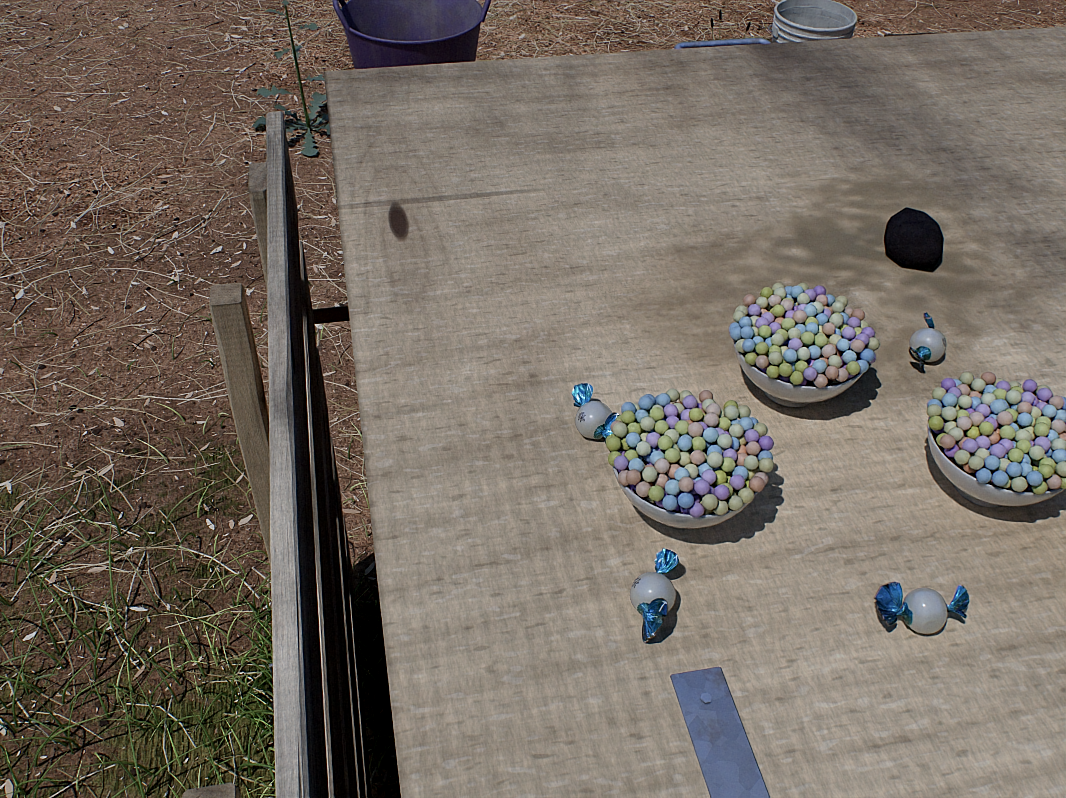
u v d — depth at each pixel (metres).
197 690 1.598
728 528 0.694
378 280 0.892
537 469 0.730
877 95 1.177
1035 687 0.608
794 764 0.569
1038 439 0.671
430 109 1.125
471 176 1.023
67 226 2.550
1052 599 0.656
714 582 0.661
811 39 2.993
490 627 0.631
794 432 0.764
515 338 0.838
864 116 1.138
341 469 1.963
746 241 0.949
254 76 3.180
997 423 0.683
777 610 0.646
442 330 0.843
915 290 0.900
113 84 3.121
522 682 0.604
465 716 0.586
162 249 2.485
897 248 0.915
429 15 3.034
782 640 0.629
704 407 0.694
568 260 0.920
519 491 0.715
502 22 3.524
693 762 0.569
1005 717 0.593
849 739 0.581
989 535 0.695
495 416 0.770
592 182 1.020
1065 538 0.694
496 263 0.914
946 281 0.909
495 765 0.565
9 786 1.484
